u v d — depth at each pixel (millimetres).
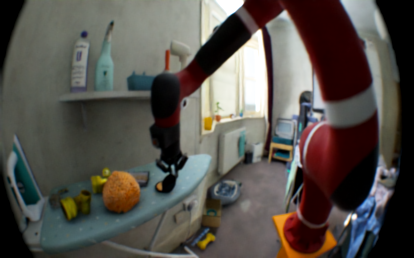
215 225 1177
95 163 485
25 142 167
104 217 276
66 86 348
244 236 1022
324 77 111
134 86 487
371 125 53
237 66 2520
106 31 384
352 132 81
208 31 1575
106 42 396
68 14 267
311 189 271
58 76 307
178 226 952
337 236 465
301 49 2234
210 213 1389
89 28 383
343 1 686
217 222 1168
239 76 2577
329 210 210
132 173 532
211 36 347
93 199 330
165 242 828
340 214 725
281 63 2667
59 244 103
